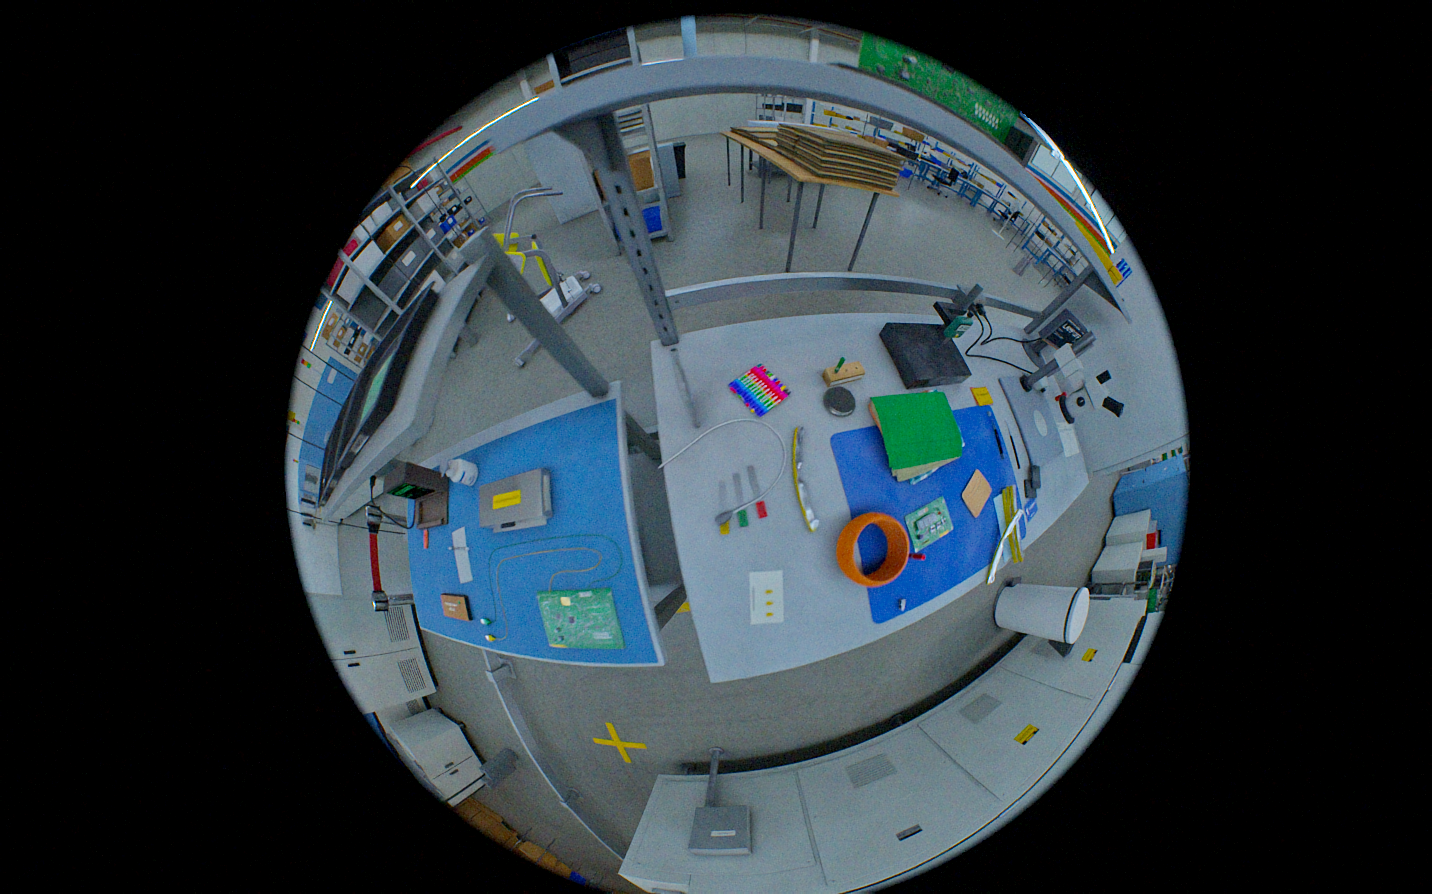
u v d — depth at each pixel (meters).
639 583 0.447
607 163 0.153
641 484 0.949
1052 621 0.609
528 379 1.619
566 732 0.956
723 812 0.469
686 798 0.596
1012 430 0.515
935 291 0.488
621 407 0.542
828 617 0.425
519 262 1.034
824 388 0.540
